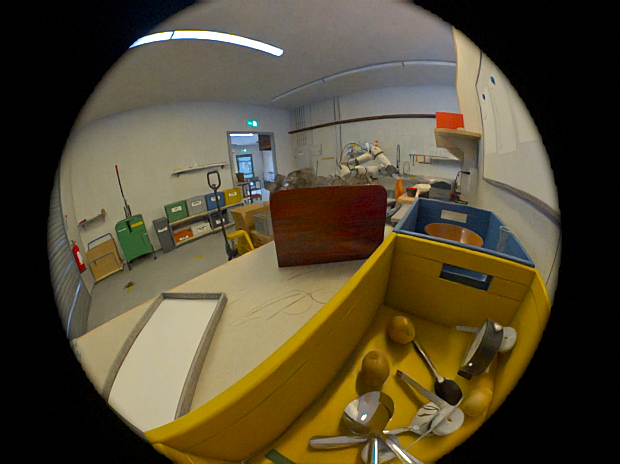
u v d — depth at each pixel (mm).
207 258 2513
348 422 139
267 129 4387
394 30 987
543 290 76
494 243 339
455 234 488
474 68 315
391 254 286
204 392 192
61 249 738
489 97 290
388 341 259
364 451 96
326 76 2599
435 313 268
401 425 125
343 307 162
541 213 129
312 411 169
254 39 1306
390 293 325
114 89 891
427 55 1302
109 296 1514
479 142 636
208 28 835
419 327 270
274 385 104
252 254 627
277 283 462
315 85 2893
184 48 1028
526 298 124
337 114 3908
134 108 1833
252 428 95
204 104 2949
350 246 517
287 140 5011
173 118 2569
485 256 186
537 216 148
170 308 358
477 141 677
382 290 297
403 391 172
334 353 181
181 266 2312
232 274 512
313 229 490
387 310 325
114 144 1790
